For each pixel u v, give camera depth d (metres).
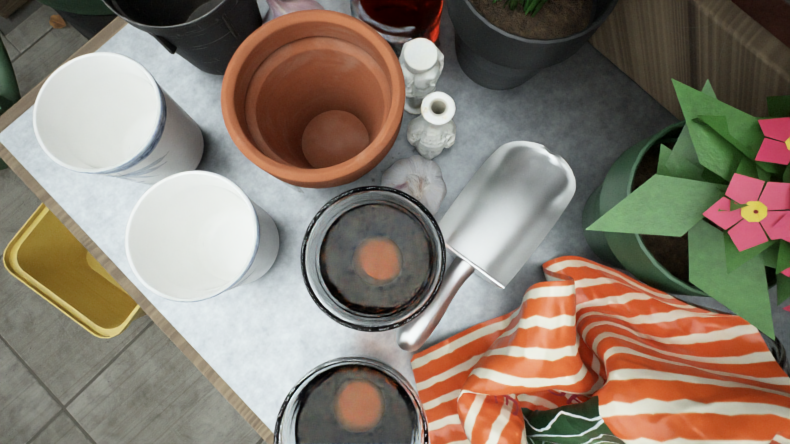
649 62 0.322
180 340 0.317
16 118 0.340
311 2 0.314
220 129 0.339
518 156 0.336
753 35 0.259
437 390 0.301
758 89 0.274
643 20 0.298
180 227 0.285
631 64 0.336
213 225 0.315
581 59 0.352
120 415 1.113
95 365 1.132
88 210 0.328
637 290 0.289
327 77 0.295
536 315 0.248
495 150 0.339
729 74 0.281
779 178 0.193
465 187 0.312
